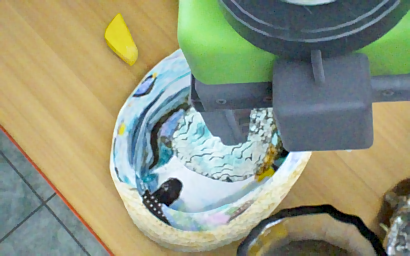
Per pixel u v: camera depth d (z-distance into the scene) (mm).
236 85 331
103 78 623
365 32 281
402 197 573
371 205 582
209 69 317
